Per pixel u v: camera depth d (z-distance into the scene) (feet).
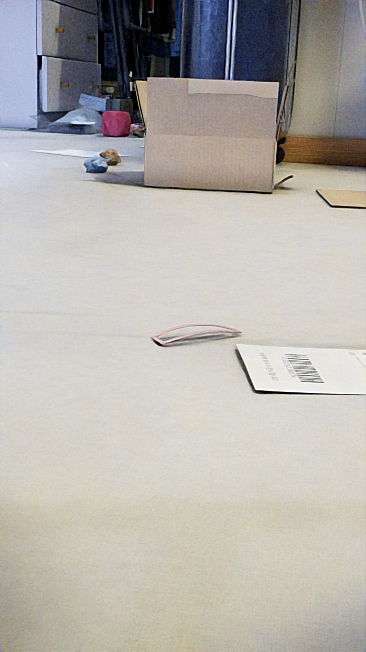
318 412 1.375
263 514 1.033
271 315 1.970
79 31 10.845
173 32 14.038
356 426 1.323
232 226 3.271
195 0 5.234
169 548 0.947
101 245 2.760
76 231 3.009
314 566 0.923
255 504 1.057
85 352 1.636
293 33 5.670
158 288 2.192
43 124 10.172
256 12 5.177
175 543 0.958
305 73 6.379
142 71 11.733
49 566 0.902
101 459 1.167
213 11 5.228
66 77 10.347
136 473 1.129
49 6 9.726
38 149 6.822
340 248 2.890
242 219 3.466
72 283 2.208
